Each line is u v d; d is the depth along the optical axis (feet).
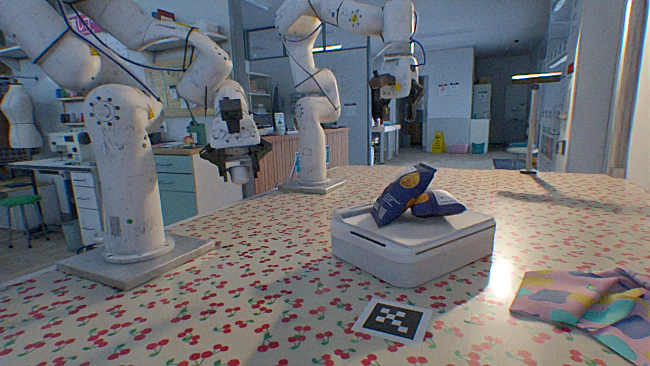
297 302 1.666
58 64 1.864
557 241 2.313
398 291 1.737
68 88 1.963
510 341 1.333
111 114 1.899
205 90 2.569
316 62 18.997
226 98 2.270
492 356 1.256
